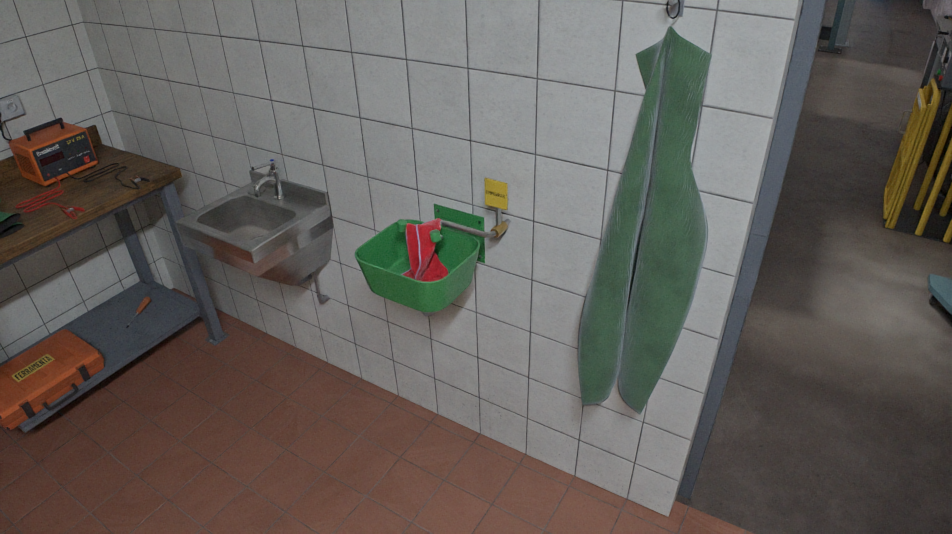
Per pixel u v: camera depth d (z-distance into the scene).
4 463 2.178
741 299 1.558
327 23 1.702
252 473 2.161
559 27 1.350
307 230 2.044
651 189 1.336
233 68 2.019
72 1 2.328
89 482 2.116
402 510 2.028
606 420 1.903
